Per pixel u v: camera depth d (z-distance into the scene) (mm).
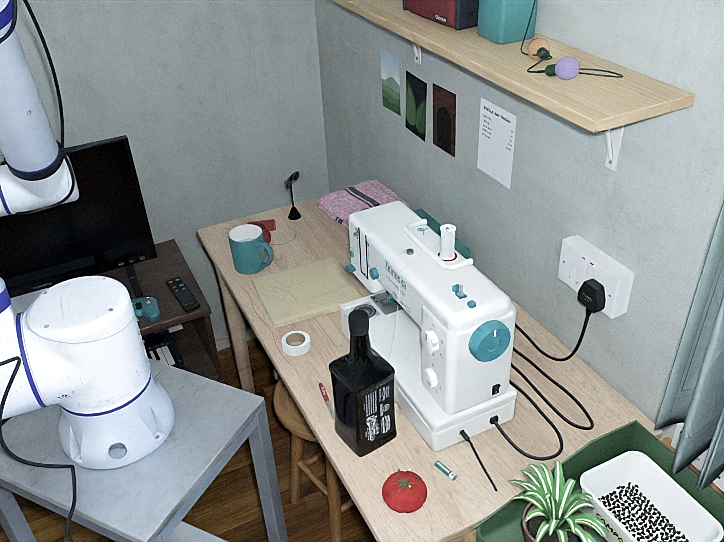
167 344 2151
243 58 2101
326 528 1957
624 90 1004
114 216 1944
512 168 1433
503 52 1165
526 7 1178
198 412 1295
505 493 1142
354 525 1961
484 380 1165
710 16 928
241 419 1276
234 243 1640
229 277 1683
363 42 1889
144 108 2044
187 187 2228
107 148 1842
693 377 996
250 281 1665
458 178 1640
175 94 2064
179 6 1947
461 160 1605
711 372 874
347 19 1938
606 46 1108
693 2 945
